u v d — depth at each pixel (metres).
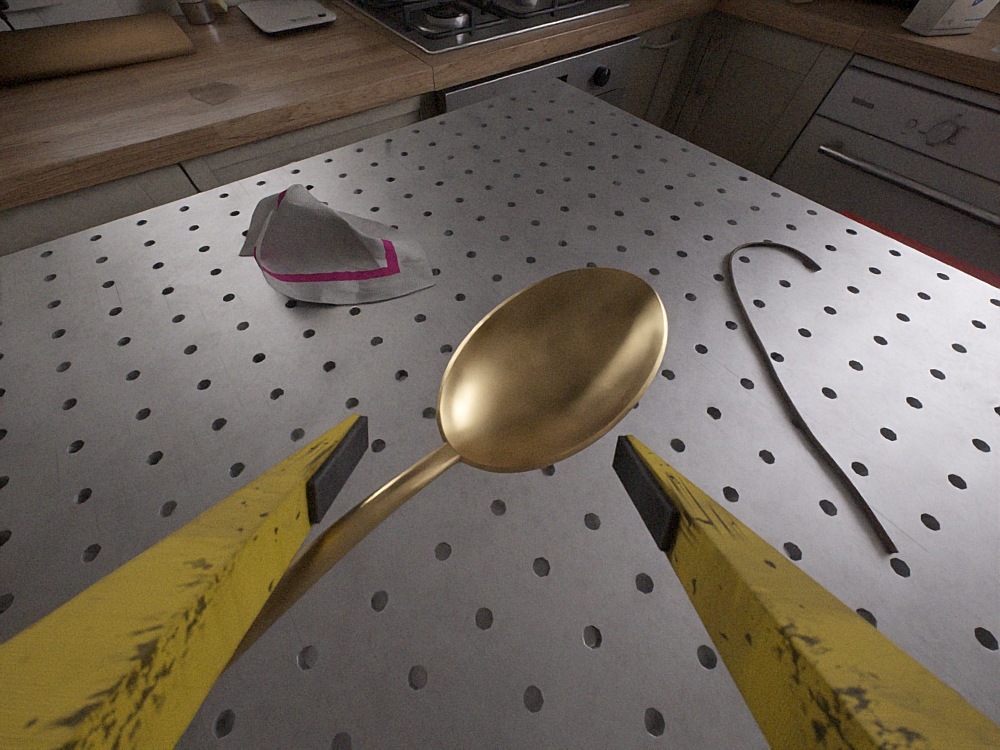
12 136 0.563
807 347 0.361
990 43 0.770
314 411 0.323
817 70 0.944
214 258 0.431
